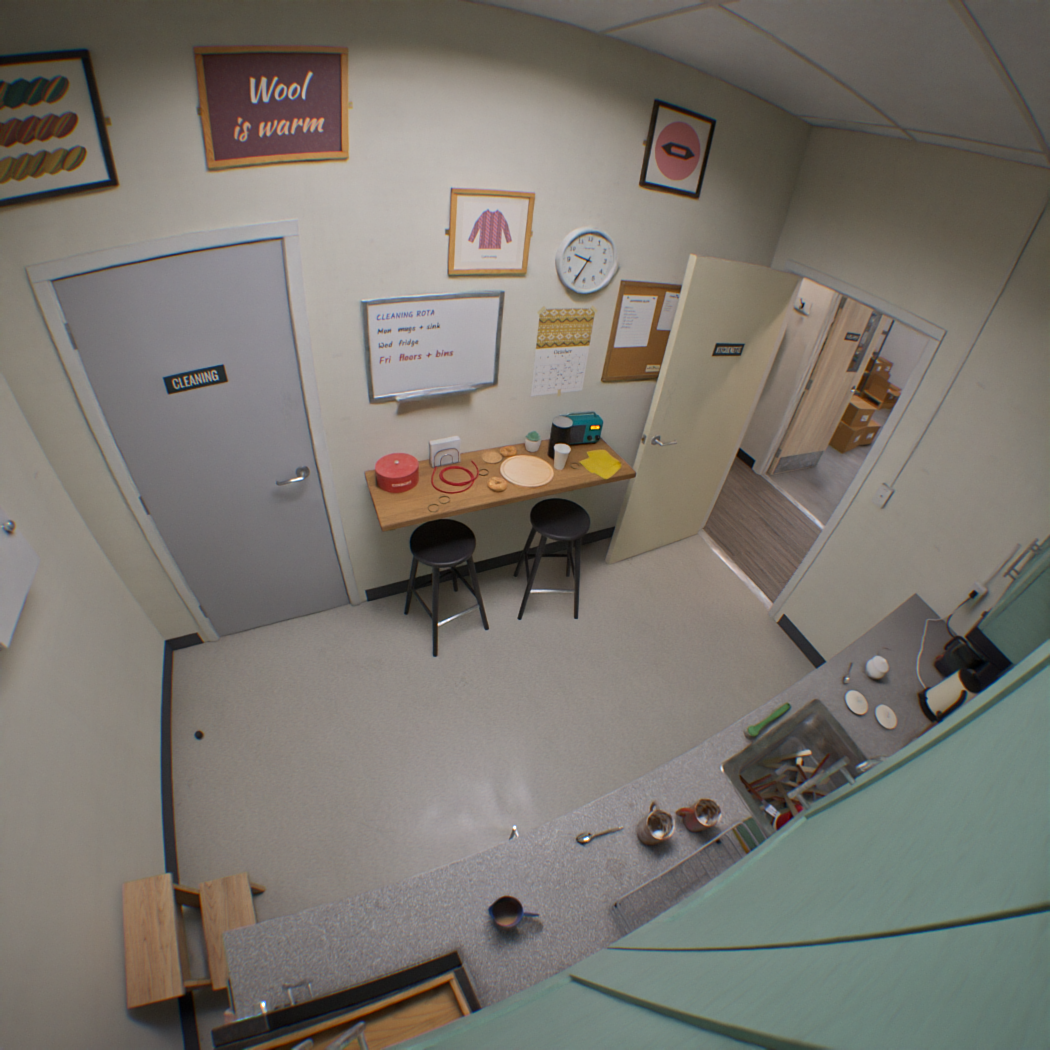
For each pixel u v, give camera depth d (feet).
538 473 7.293
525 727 7.416
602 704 7.869
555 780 6.785
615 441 9.012
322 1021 1.799
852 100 3.928
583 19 3.547
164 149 3.121
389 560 8.495
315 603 8.363
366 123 3.850
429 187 4.643
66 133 2.563
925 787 1.036
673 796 3.978
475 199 4.939
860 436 16.660
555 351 7.042
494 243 5.444
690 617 9.529
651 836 3.440
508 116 4.359
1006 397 4.570
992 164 3.721
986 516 5.189
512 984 2.697
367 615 8.694
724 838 3.675
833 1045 0.323
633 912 3.175
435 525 7.602
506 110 4.298
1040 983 0.217
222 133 3.273
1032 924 0.279
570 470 7.547
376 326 5.546
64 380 3.971
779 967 0.597
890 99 3.453
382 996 1.966
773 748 4.891
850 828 1.261
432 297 5.593
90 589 4.990
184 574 6.567
